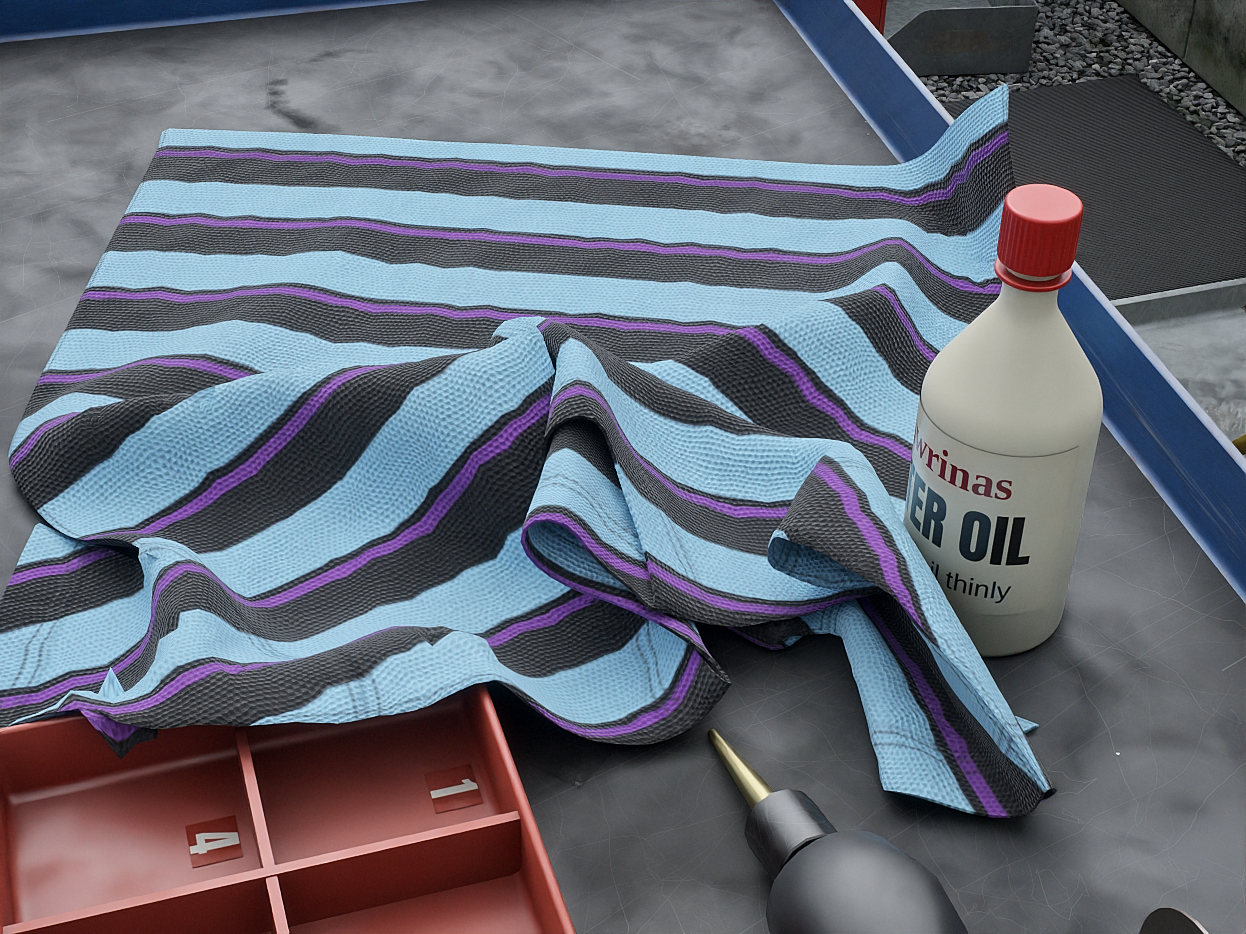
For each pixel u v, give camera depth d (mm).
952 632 561
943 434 572
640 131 889
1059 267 544
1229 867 549
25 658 606
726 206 830
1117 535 664
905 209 828
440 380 642
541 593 631
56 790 560
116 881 535
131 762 564
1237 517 639
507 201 831
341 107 904
